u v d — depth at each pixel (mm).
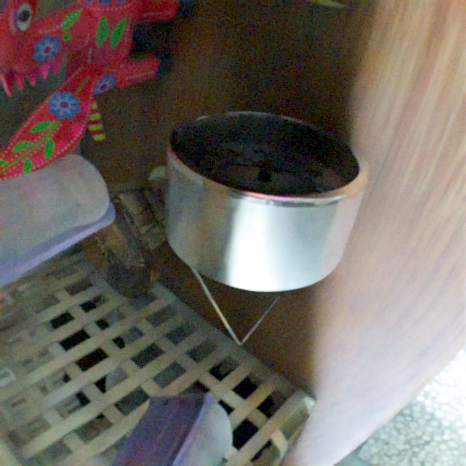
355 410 249
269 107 193
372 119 164
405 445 1389
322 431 284
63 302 277
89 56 172
